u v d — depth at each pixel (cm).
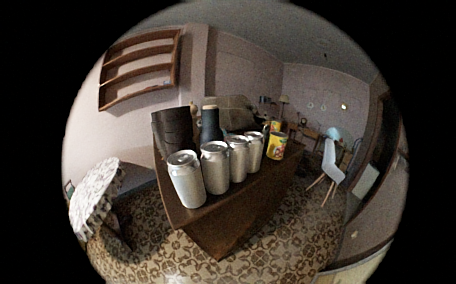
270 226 105.2
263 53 146.7
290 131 291.1
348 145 163.4
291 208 124.1
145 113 96.8
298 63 164.4
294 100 238.4
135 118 89.4
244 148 25.2
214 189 25.5
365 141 102.7
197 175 19.4
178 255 71.0
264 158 43.8
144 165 126.5
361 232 37.9
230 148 25.2
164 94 101.5
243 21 46.3
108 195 38.9
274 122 66.1
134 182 121.6
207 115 24.7
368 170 93.3
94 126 40.8
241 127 70.2
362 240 28.9
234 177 29.6
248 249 84.3
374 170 79.3
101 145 60.9
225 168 23.4
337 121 168.4
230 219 35.8
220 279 57.4
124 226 74.0
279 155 42.1
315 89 176.2
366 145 96.1
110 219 69.4
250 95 195.5
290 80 214.7
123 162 98.3
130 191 118.7
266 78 194.6
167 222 99.4
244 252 81.7
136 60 41.4
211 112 24.4
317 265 55.3
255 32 75.3
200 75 108.6
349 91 102.7
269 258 74.8
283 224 106.0
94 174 44.5
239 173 28.8
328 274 33.0
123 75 36.6
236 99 56.7
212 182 24.2
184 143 26.4
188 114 24.2
